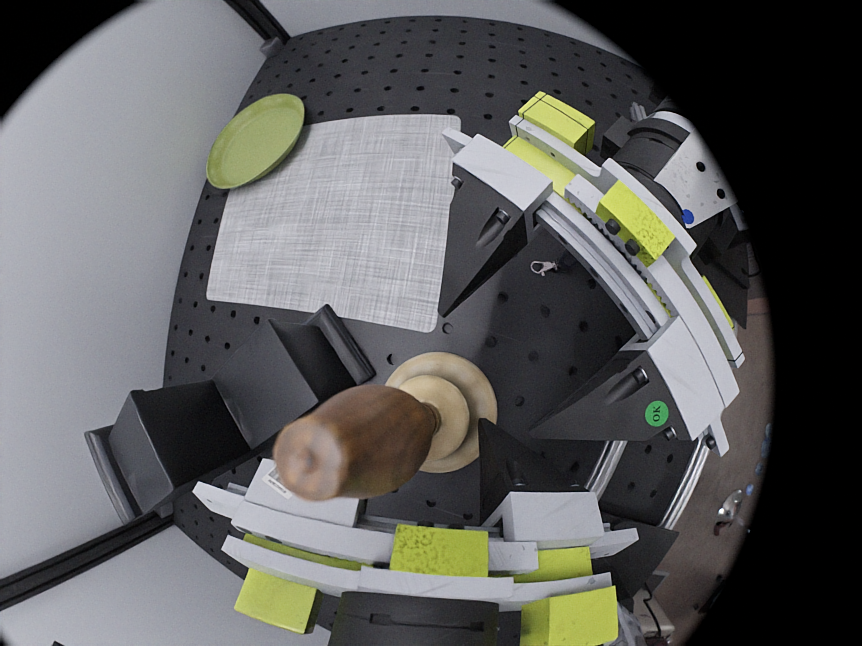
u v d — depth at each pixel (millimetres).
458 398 127
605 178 54
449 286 124
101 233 281
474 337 279
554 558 70
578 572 63
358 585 61
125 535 421
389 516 337
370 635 55
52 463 285
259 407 251
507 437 126
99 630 221
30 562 214
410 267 296
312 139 320
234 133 363
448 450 127
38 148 121
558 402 248
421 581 60
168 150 309
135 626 271
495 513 97
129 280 360
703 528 525
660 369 56
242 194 376
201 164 381
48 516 271
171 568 434
